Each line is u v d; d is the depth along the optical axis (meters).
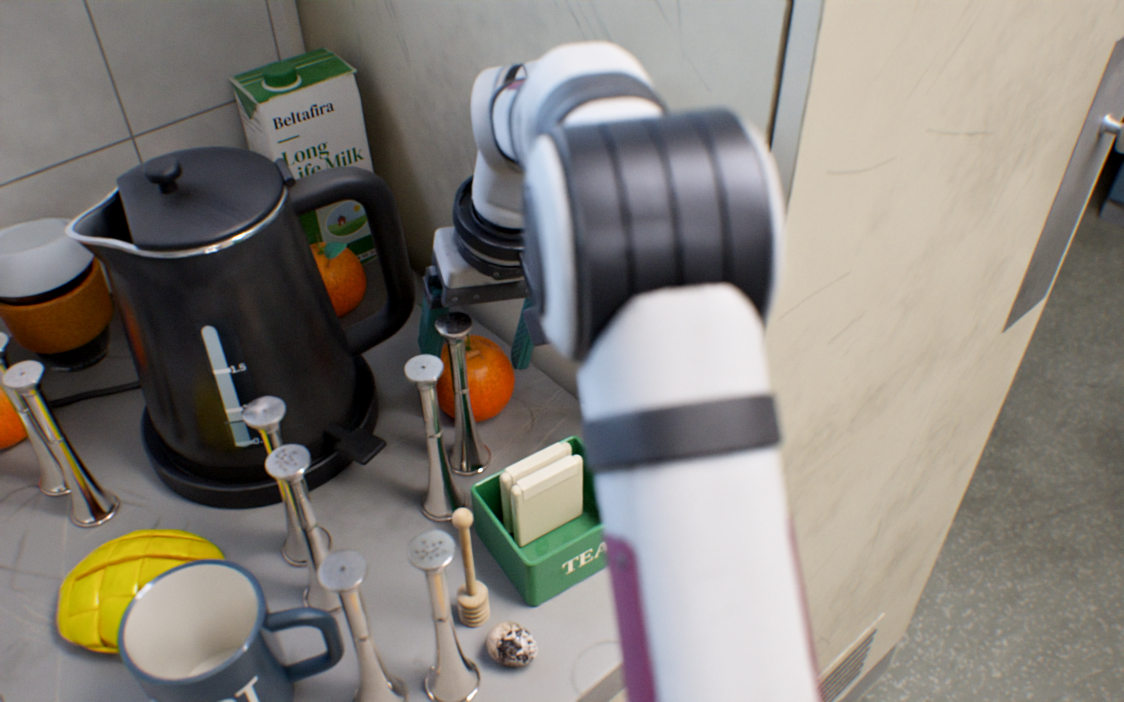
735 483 0.251
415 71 0.766
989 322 0.893
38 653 0.620
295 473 0.546
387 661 0.612
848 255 0.611
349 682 0.602
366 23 0.791
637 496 0.254
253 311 0.624
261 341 0.638
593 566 0.649
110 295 0.895
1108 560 1.734
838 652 1.189
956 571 1.724
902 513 1.045
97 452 0.749
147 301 0.610
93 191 0.834
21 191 0.792
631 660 0.262
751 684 0.245
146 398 0.689
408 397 0.788
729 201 0.254
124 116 0.818
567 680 0.600
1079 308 2.255
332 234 0.879
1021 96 0.666
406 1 0.728
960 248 0.740
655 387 0.252
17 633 0.631
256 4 0.846
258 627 0.523
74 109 0.787
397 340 0.841
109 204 0.632
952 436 1.018
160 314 0.613
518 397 0.786
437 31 0.714
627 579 0.258
